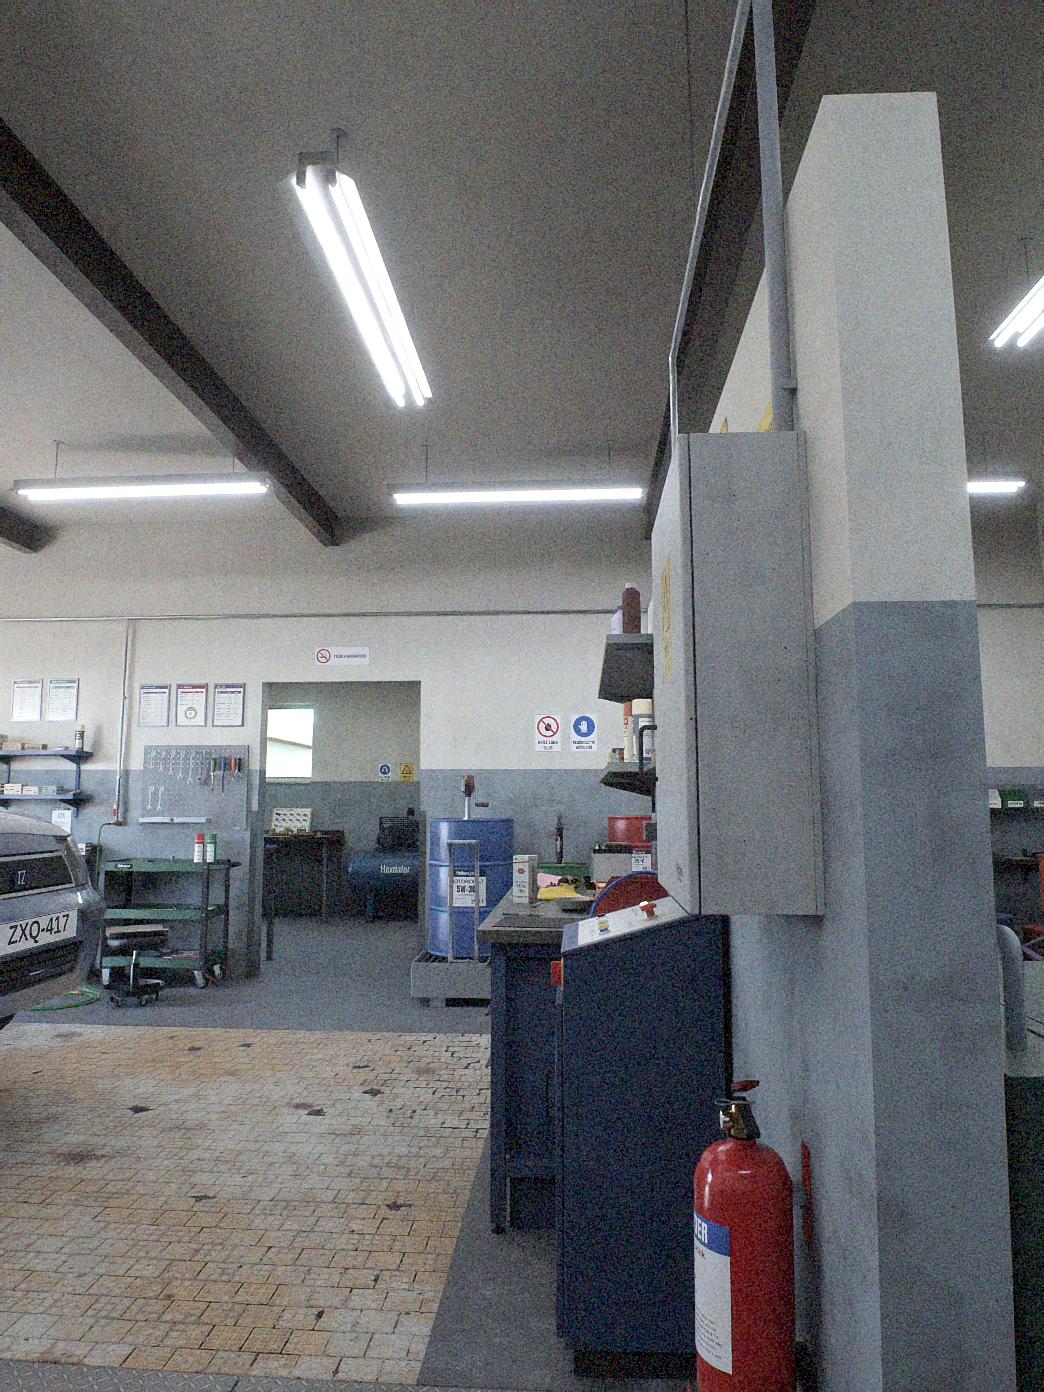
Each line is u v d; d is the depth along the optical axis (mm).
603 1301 1911
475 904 5579
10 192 2859
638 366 4369
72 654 6715
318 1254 2435
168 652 6666
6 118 2733
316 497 6215
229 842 6457
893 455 1105
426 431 5140
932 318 1124
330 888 9906
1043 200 3118
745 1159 1282
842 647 1129
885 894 1041
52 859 3434
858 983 1070
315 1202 2758
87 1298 2193
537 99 2686
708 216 3216
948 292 1127
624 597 3032
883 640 1077
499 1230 2562
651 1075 1963
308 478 5882
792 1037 1409
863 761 1061
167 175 3006
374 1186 2880
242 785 6480
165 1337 2038
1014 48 2473
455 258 3492
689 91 2271
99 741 6616
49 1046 4505
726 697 1260
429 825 6377
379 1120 3490
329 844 9968
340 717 10139
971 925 1030
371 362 3677
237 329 4013
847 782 1113
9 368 4350
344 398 4714
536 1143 2621
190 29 2422
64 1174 2941
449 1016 5214
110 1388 1847
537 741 6398
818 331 1221
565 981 2001
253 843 6440
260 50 2497
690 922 1999
